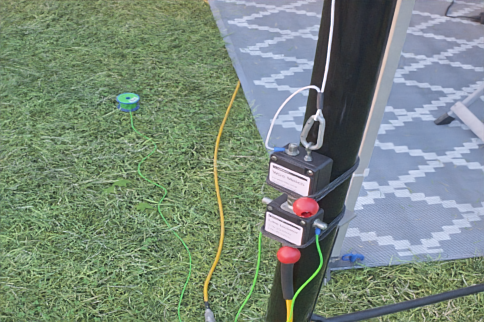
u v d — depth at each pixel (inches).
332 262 64.37
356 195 57.64
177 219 71.50
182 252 67.50
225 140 83.02
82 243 68.28
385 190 74.65
